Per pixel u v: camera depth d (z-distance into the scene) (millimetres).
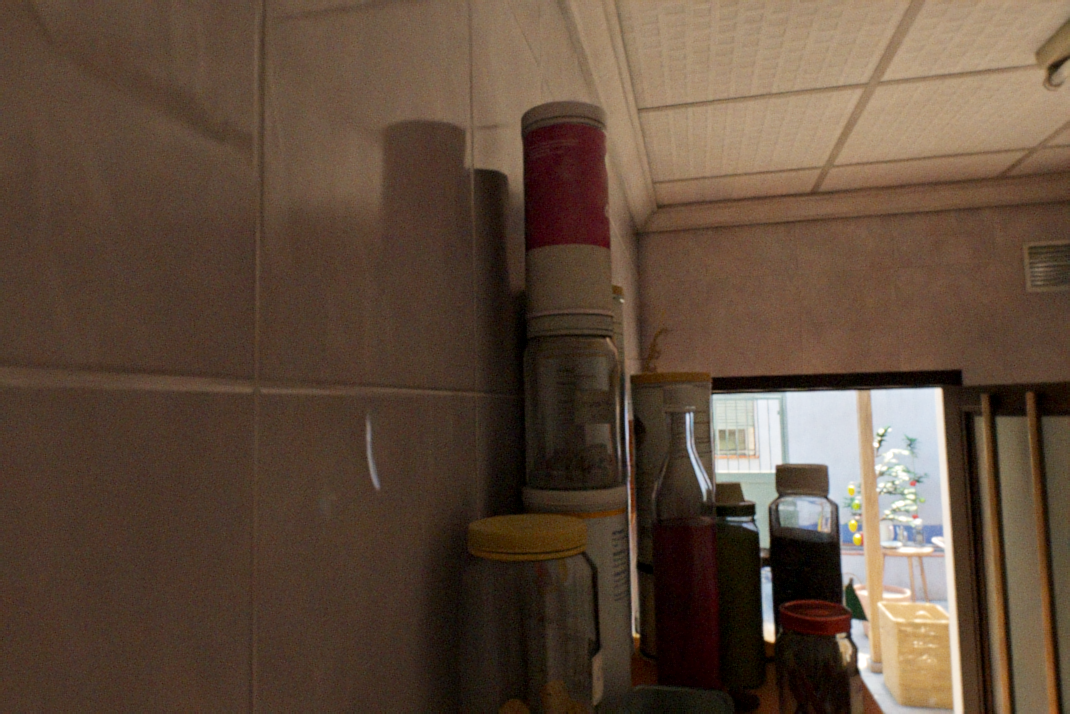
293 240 357
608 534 645
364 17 448
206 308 291
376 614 431
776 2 1326
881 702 4296
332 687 377
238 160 316
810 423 7252
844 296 2563
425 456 519
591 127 681
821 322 2574
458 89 629
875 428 7110
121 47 252
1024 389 2176
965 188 2443
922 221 2522
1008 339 2432
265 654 320
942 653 4450
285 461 343
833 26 1415
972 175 2379
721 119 1868
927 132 1988
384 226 465
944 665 4198
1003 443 2257
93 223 237
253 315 322
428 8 562
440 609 535
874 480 4877
